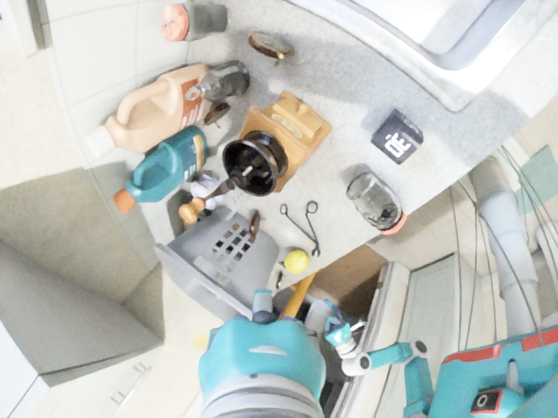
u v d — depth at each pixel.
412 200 0.399
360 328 2.862
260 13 0.287
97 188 0.396
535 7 0.103
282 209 0.604
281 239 0.708
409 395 0.475
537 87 0.167
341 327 0.565
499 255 0.485
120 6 0.185
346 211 0.501
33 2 0.075
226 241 0.631
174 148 0.474
